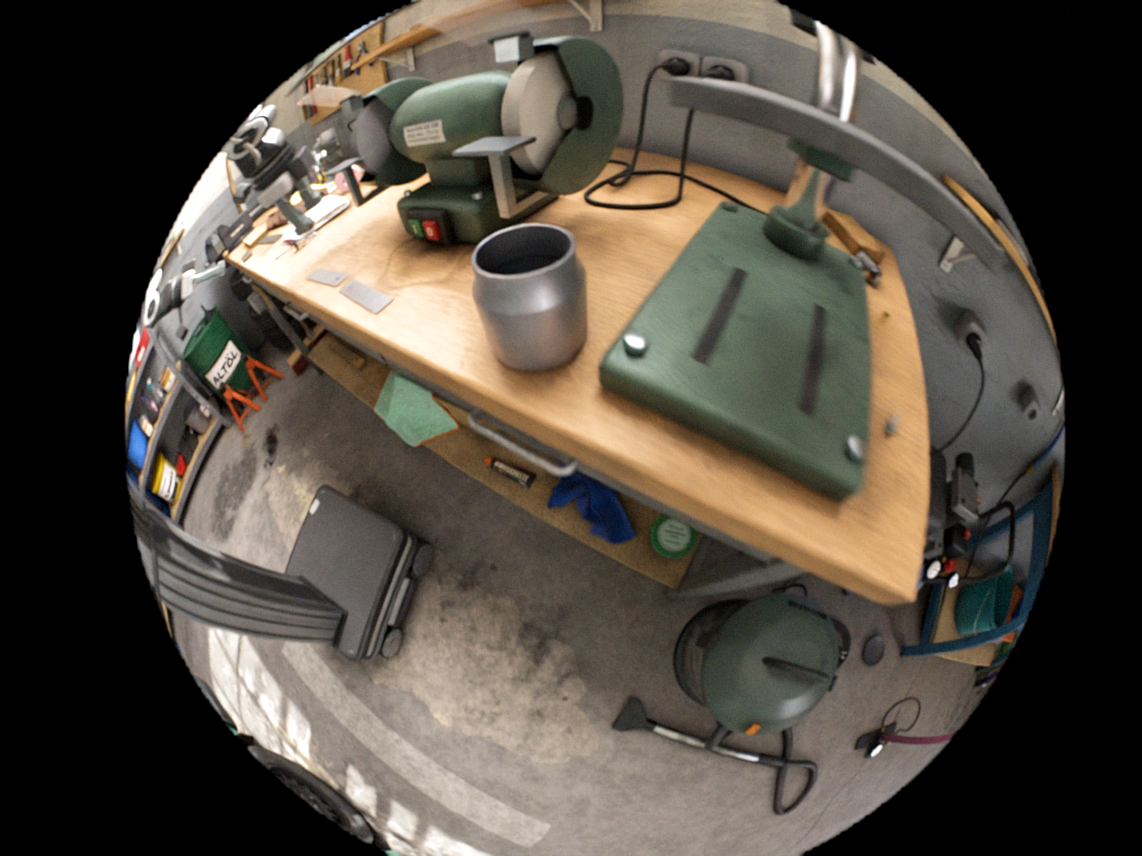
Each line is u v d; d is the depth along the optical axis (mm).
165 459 853
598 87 219
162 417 726
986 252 55
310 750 577
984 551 706
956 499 450
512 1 195
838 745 645
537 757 733
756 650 544
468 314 294
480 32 337
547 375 259
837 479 187
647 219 374
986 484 567
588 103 242
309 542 807
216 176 479
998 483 522
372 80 457
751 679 513
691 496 217
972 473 454
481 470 1021
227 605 327
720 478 218
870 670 779
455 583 1007
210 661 597
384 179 326
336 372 1232
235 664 678
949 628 655
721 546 1056
